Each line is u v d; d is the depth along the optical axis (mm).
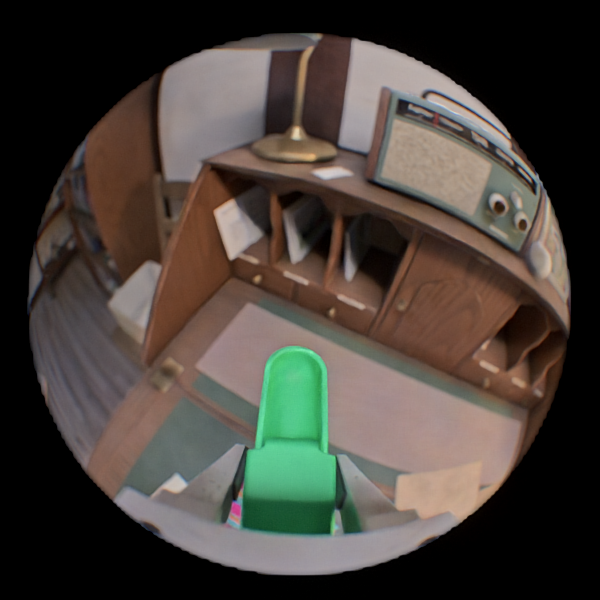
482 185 234
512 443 325
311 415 130
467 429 374
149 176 747
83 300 1413
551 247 224
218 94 466
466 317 350
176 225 378
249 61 359
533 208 195
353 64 301
